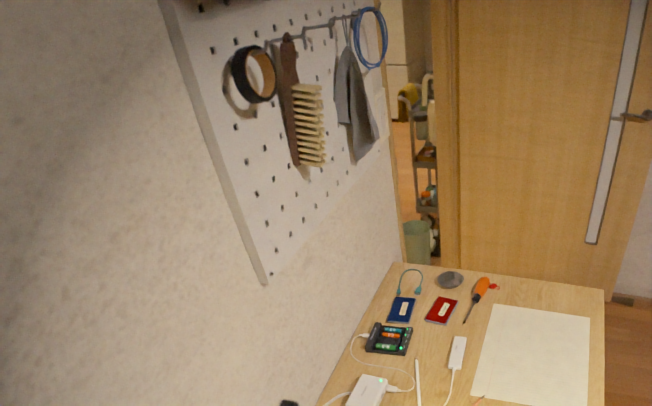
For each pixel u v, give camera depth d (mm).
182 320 529
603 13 1310
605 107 1569
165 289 491
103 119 353
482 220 2092
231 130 513
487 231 2134
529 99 1613
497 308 1150
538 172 1845
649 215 1986
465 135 1783
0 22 252
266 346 732
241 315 649
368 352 1050
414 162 2421
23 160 291
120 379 447
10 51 260
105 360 423
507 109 1662
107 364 426
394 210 1227
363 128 799
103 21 319
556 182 1862
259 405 740
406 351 1048
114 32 333
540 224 2041
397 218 1262
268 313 720
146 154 417
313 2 598
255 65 521
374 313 1140
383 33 757
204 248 543
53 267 343
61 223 341
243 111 525
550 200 1935
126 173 399
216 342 603
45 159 309
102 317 410
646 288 2306
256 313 687
